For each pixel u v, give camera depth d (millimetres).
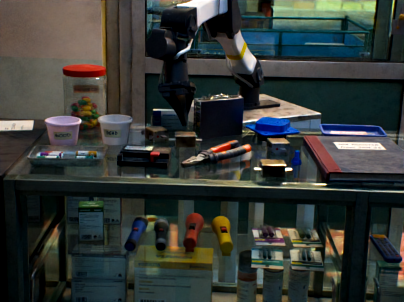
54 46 3028
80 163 1554
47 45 3028
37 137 1792
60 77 3064
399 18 2944
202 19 1780
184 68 1704
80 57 3037
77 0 2973
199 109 1810
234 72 2118
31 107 3104
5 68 3061
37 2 2981
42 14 2994
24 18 3001
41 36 3019
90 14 2987
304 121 2130
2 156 1626
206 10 1797
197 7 1736
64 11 2987
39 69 3057
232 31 1913
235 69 2113
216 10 1847
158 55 1640
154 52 1644
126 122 1720
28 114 3113
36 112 3109
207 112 1801
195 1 1784
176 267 1905
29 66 3055
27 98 3094
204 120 1803
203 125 1806
